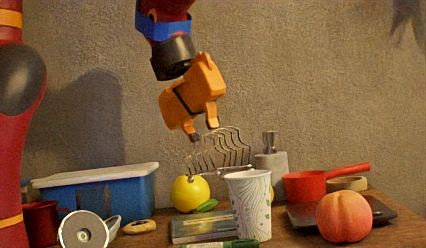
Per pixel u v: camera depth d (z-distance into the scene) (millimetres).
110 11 1499
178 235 1113
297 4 1483
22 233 1026
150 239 1162
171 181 1507
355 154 1489
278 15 1485
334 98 1487
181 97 1232
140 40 1499
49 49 1508
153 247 1093
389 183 1489
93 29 1502
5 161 988
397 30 1476
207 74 1166
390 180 1488
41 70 1049
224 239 1086
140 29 1269
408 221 1048
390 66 1480
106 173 1330
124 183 1311
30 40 1509
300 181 1302
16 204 1019
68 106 1510
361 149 1488
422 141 1483
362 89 1484
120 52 1502
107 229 1160
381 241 941
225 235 1102
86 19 1502
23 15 1507
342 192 971
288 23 1485
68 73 1508
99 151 1511
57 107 1511
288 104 1491
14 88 991
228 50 1492
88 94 1508
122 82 1504
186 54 1232
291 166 1496
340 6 1479
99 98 1507
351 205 935
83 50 1505
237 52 1491
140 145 1507
